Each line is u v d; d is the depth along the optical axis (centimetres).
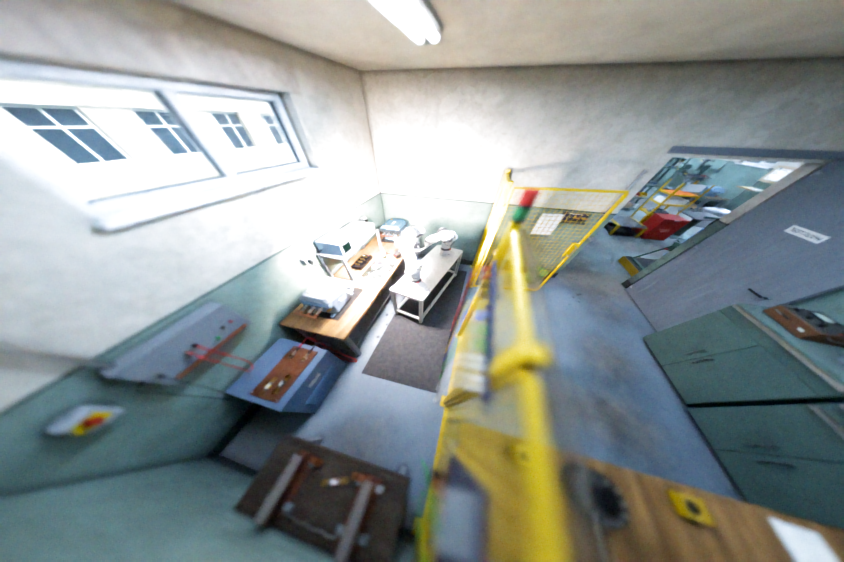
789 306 145.4
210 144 101.8
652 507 80.3
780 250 161.2
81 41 61.3
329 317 169.3
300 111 133.5
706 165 613.4
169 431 111.7
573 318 252.0
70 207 67.0
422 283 201.0
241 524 88.0
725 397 150.4
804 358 121.4
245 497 98.1
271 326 158.4
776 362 132.4
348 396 176.9
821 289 138.3
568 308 265.5
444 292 286.0
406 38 103.9
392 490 100.7
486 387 59.4
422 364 200.9
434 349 214.3
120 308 83.1
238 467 135.5
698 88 139.3
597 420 165.5
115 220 74.5
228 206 109.4
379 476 104.6
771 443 124.6
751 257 176.3
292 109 130.7
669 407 174.0
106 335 81.5
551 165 197.1
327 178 172.3
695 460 146.7
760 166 506.2
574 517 77.9
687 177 631.7
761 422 130.4
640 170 183.5
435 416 166.0
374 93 184.9
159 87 82.4
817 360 119.5
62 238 67.2
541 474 29.5
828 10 72.1
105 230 72.8
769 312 147.1
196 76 85.3
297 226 156.2
